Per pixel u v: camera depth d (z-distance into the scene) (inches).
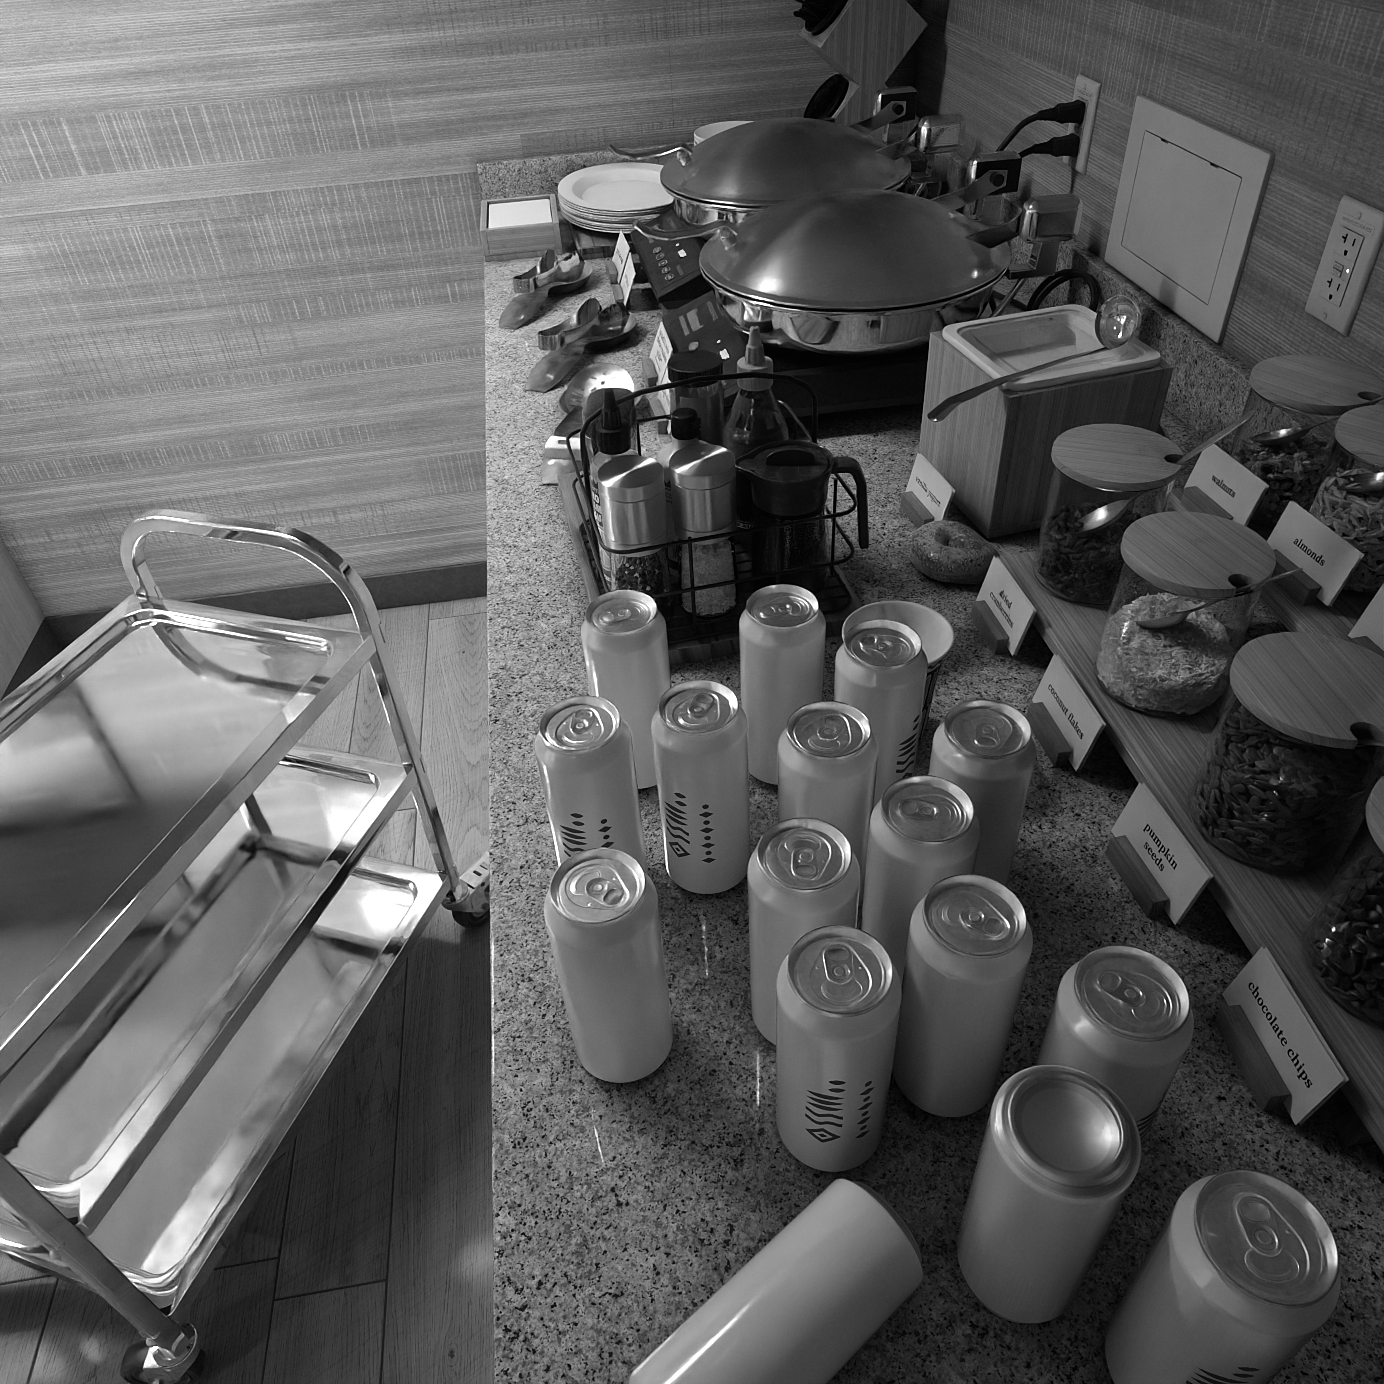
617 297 66.94
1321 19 40.42
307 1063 60.33
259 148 78.69
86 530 96.01
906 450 51.35
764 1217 24.23
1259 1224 17.50
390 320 88.17
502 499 49.74
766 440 40.35
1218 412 48.91
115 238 81.08
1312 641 28.10
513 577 44.71
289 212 81.77
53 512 94.43
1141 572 31.15
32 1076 49.35
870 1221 21.52
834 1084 22.07
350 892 69.73
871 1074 22.10
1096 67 56.59
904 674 29.01
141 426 90.68
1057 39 60.23
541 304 66.94
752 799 34.23
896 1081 26.19
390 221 83.28
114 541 97.12
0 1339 56.29
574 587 43.91
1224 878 28.82
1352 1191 24.01
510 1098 26.77
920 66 81.25
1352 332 41.07
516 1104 26.64
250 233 82.30
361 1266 58.17
